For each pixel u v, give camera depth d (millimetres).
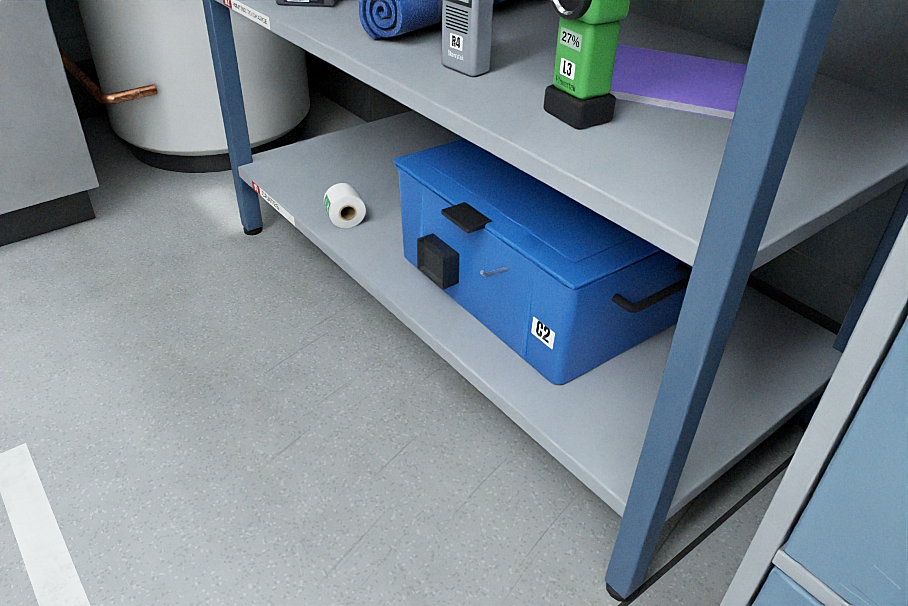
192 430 1053
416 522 938
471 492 979
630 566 808
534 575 881
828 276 1036
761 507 970
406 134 1516
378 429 1066
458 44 833
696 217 600
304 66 1755
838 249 1006
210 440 1039
